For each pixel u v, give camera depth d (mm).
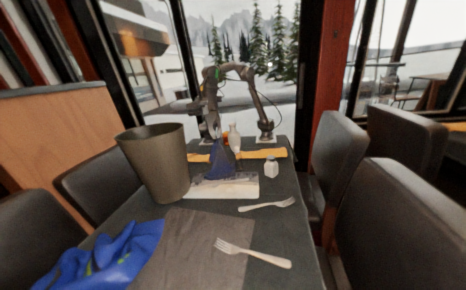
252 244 470
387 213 375
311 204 912
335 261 652
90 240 555
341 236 562
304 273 389
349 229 514
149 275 429
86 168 687
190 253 468
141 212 645
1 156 873
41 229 559
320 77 1091
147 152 546
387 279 355
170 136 551
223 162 769
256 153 874
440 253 266
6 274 478
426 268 281
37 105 1013
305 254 427
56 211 604
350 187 538
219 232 518
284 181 703
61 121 1128
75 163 1203
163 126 705
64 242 611
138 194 753
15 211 515
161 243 509
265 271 404
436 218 286
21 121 946
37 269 537
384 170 415
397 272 332
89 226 1285
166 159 576
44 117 1043
